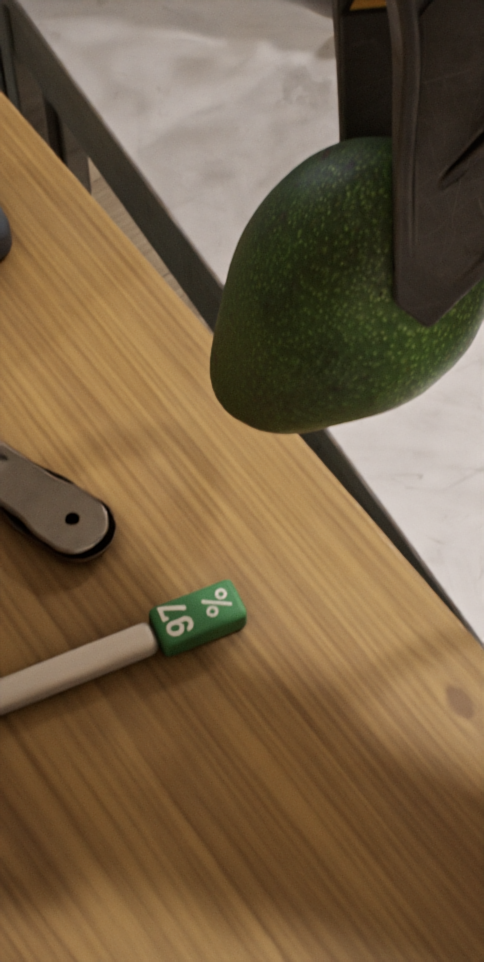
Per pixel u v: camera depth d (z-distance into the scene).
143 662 0.654
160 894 0.609
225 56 0.867
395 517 0.734
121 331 0.730
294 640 0.658
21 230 0.757
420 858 0.616
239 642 0.658
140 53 0.868
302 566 0.674
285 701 0.646
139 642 0.646
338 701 0.646
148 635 0.647
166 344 0.727
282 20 0.880
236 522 0.684
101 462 0.698
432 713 0.644
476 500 0.739
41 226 0.758
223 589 0.654
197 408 0.711
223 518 0.685
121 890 0.609
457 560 0.724
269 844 0.618
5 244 0.737
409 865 0.614
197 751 0.636
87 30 0.876
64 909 0.606
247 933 0.602
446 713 0.644
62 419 0.708
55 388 0.716
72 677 0.640
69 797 0.627
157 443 0.702
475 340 0.781
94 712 0.643
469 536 0.730
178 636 0.645
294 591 0.669
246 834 0.620
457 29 0.376
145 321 0.733
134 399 0.713
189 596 0.653
